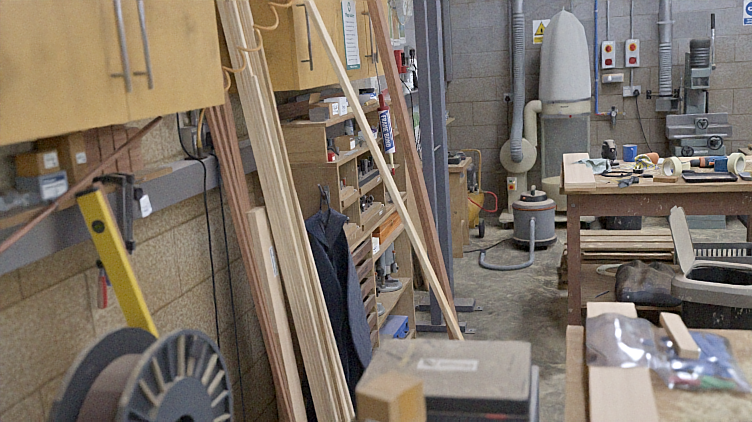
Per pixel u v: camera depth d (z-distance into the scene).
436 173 4.401
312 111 2.840
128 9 1.562
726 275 3.311
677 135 5.984
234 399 2.730
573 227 3.841
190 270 2.428
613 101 6.506
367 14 3.378
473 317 4.461
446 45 6.724
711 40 6.194
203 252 2.515
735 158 3.717
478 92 6.794
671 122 6.155
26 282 1.701
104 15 1.482
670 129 5.987
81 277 1.891
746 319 3.032
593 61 6.474
